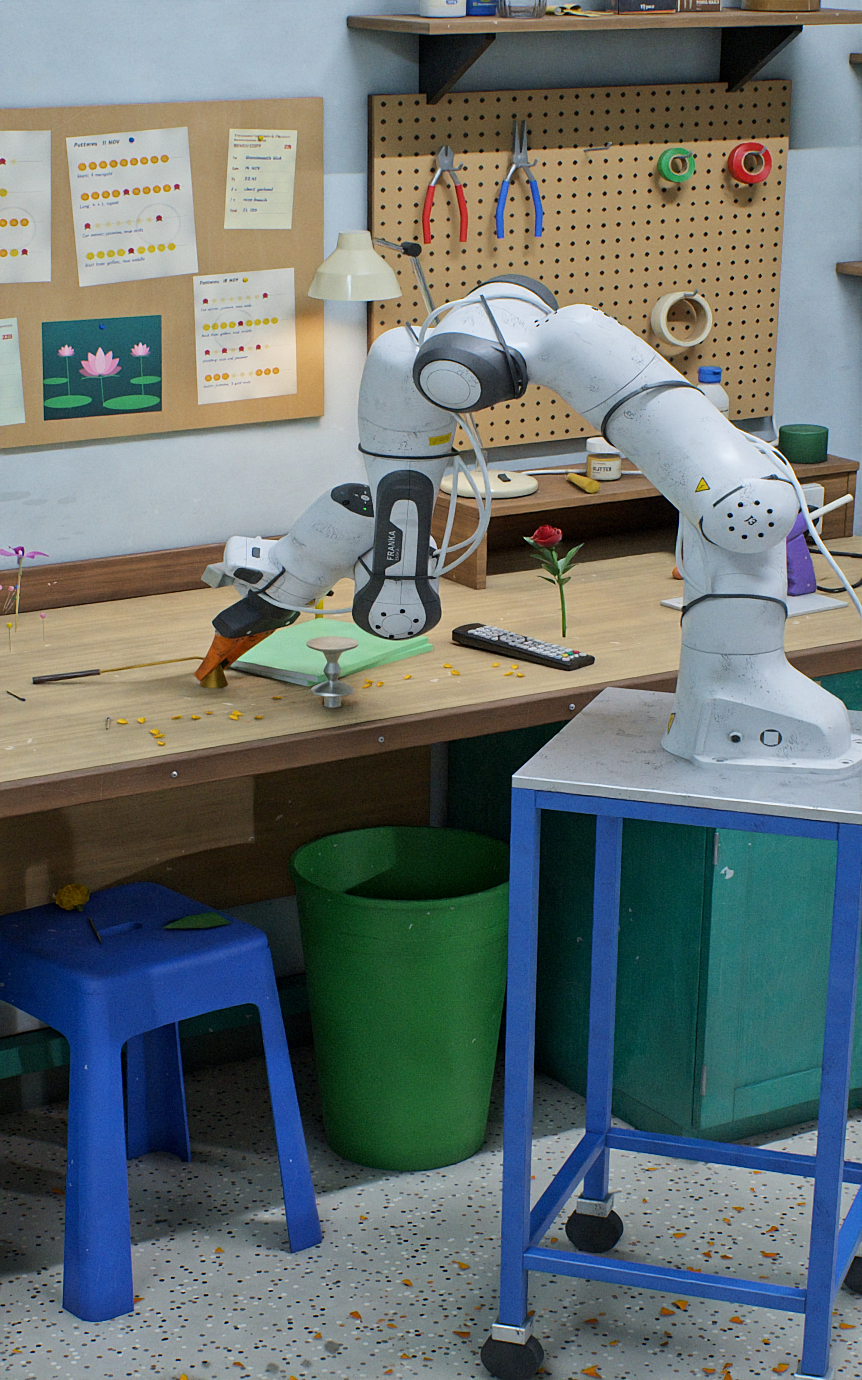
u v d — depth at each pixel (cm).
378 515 314.1
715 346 422.7
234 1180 383.3
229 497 389.8
